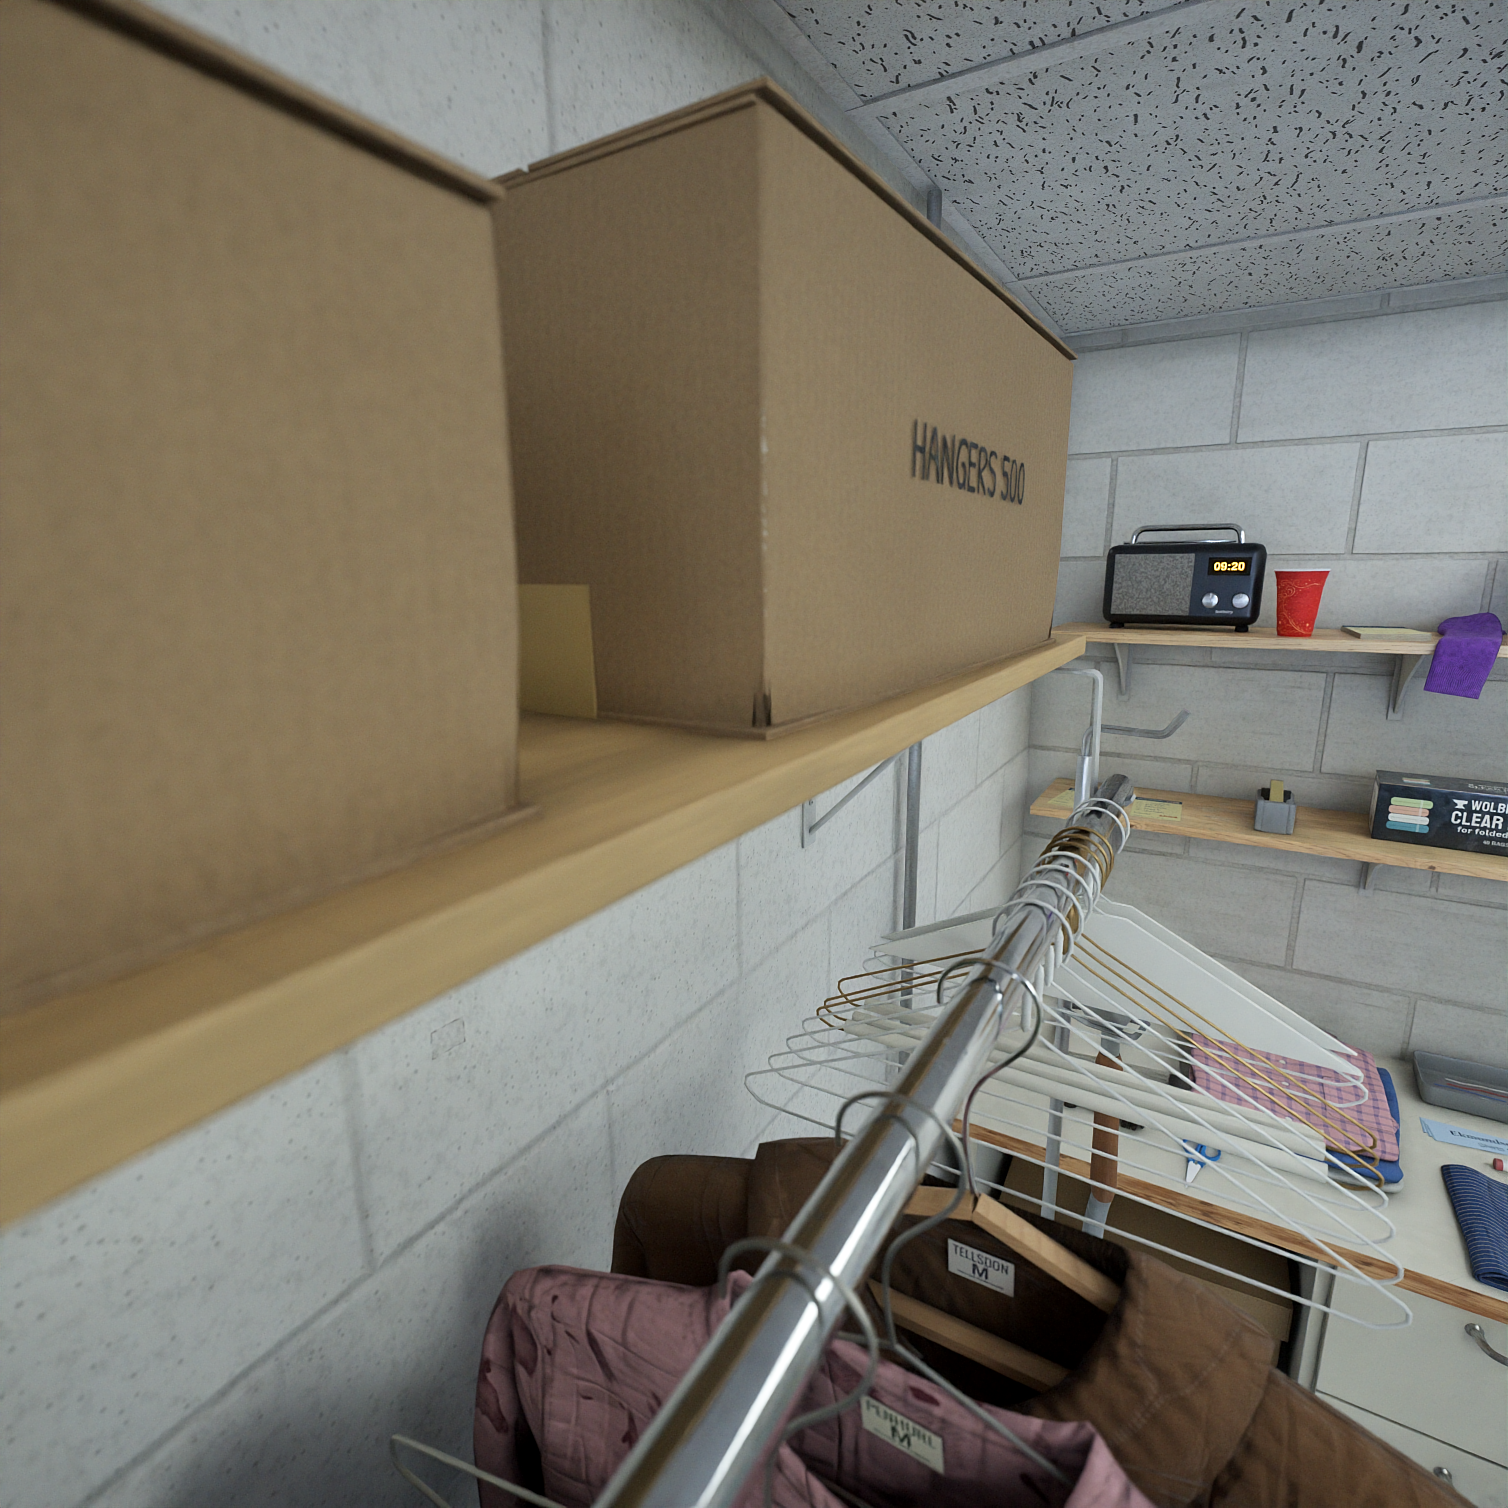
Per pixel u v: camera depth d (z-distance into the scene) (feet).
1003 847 5.723
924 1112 0.967
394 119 1.382
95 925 0.446
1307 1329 4.162
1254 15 2.252
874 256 1.146
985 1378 1.527
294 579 0.520
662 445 1.049
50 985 0.428
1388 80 2.558
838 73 2.492
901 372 1.254
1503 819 4.315
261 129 0.478
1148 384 5.253
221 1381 1.356
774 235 0.944
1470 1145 4.480
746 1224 1.618
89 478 0.420
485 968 0.576
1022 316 1.743
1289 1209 4.058
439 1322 1.748
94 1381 1.194
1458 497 4.601
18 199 0.387
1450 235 3.783
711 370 0.993
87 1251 1.169
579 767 0.925
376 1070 1.548
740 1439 0.631
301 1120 1.429
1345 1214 4.025
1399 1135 4.368
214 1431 1.355
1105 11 2.229
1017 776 5.862
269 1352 1.423
